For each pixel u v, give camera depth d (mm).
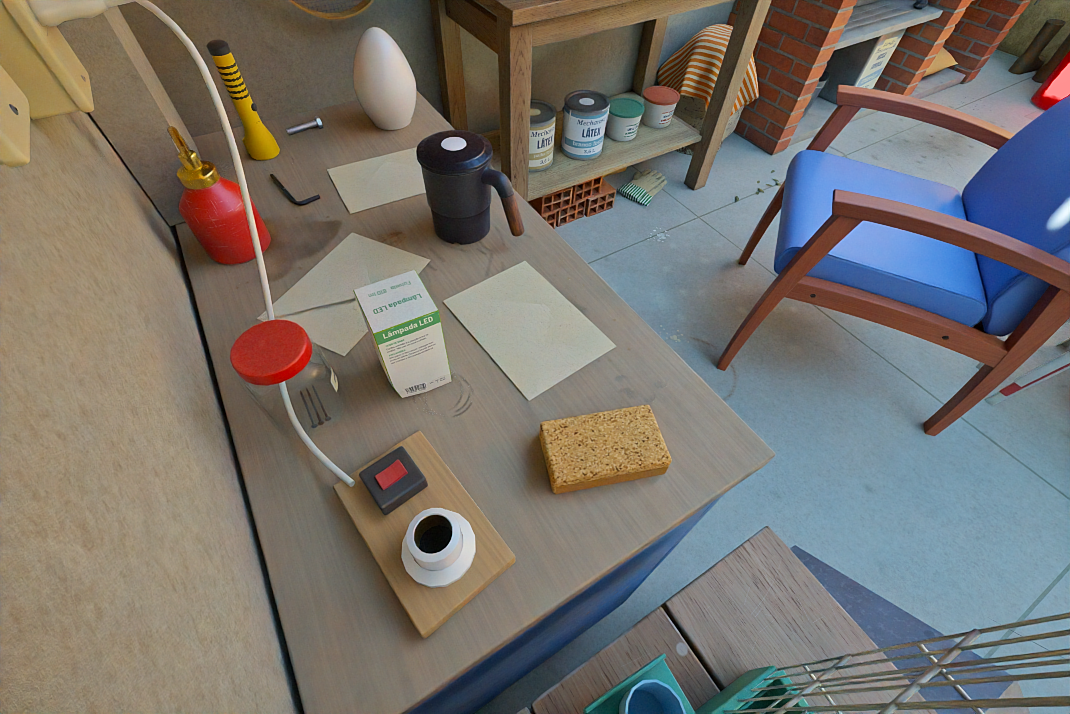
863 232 1267
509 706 1040
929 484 1368
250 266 614
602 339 550
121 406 301
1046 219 1076
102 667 193
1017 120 2664
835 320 1742
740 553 470
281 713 323
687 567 1219
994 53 3214
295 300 575
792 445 1433
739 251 1962
